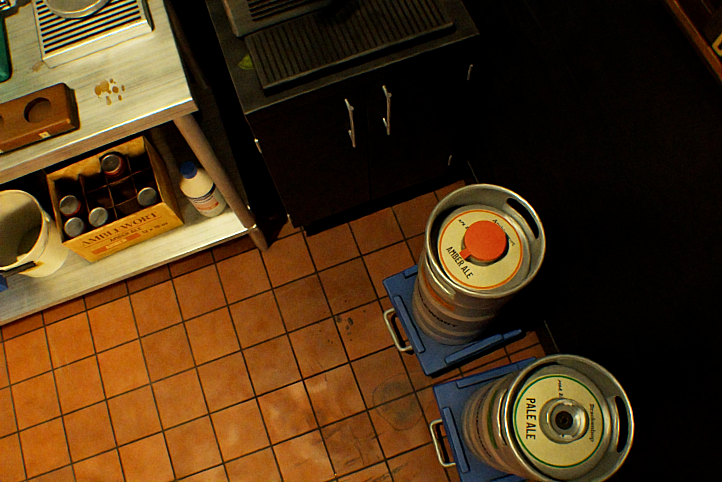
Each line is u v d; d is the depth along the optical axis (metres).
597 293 1.221
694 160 0.774
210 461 1.650
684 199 0.825
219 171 1.293
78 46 1.003
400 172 1.598
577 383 1.041
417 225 1.839
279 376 1.716
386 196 1.878
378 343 1.729
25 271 1.531
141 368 1.750
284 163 1.320
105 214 1.502
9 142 0.945
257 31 1.143
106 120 0.982
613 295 1.151
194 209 1.665
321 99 1.136
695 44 0.648
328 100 1.148
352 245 1.832
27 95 0.970
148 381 1.736
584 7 0.893
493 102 1.408
